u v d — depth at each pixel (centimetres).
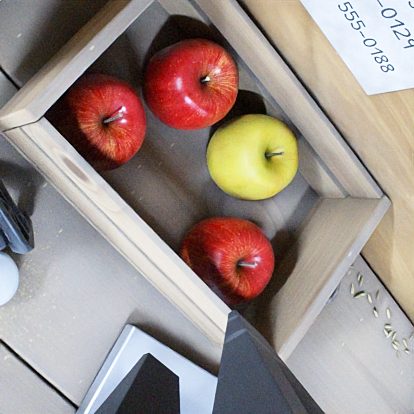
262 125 59.0
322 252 63.3
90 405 57.4
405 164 58.7
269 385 9.9
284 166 60.2
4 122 51.1
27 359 56.2
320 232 65.9
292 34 55.2
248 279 59.0
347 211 65.4
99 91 51.0
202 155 63.3
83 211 56.6
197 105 55.5
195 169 62.9
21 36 55.4
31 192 56.2
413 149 56.4
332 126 59.9
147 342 60.0
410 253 69.3
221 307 54.3
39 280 56.6
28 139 50.7
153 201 60.8
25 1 55.4
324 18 50.5
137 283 61.3
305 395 12.0
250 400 9.9
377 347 76.9
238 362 11.2
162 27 60.9
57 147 47.7
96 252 59.3
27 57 55.7
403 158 58.3
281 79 58.2
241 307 65.6
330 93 58.0
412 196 61.6
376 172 62.5
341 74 55.1
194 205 63.0
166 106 56.4
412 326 79.9
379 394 77.4
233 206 65.1
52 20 56.7
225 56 56.7
